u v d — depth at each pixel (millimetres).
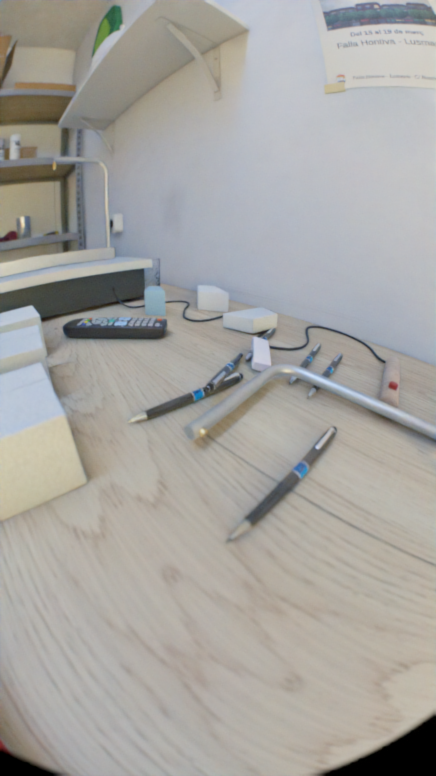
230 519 133
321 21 205
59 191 1524
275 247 505
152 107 665
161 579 98
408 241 295
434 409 201
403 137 233
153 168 749
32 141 1245
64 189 1539
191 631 73
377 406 200
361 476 149
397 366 255
